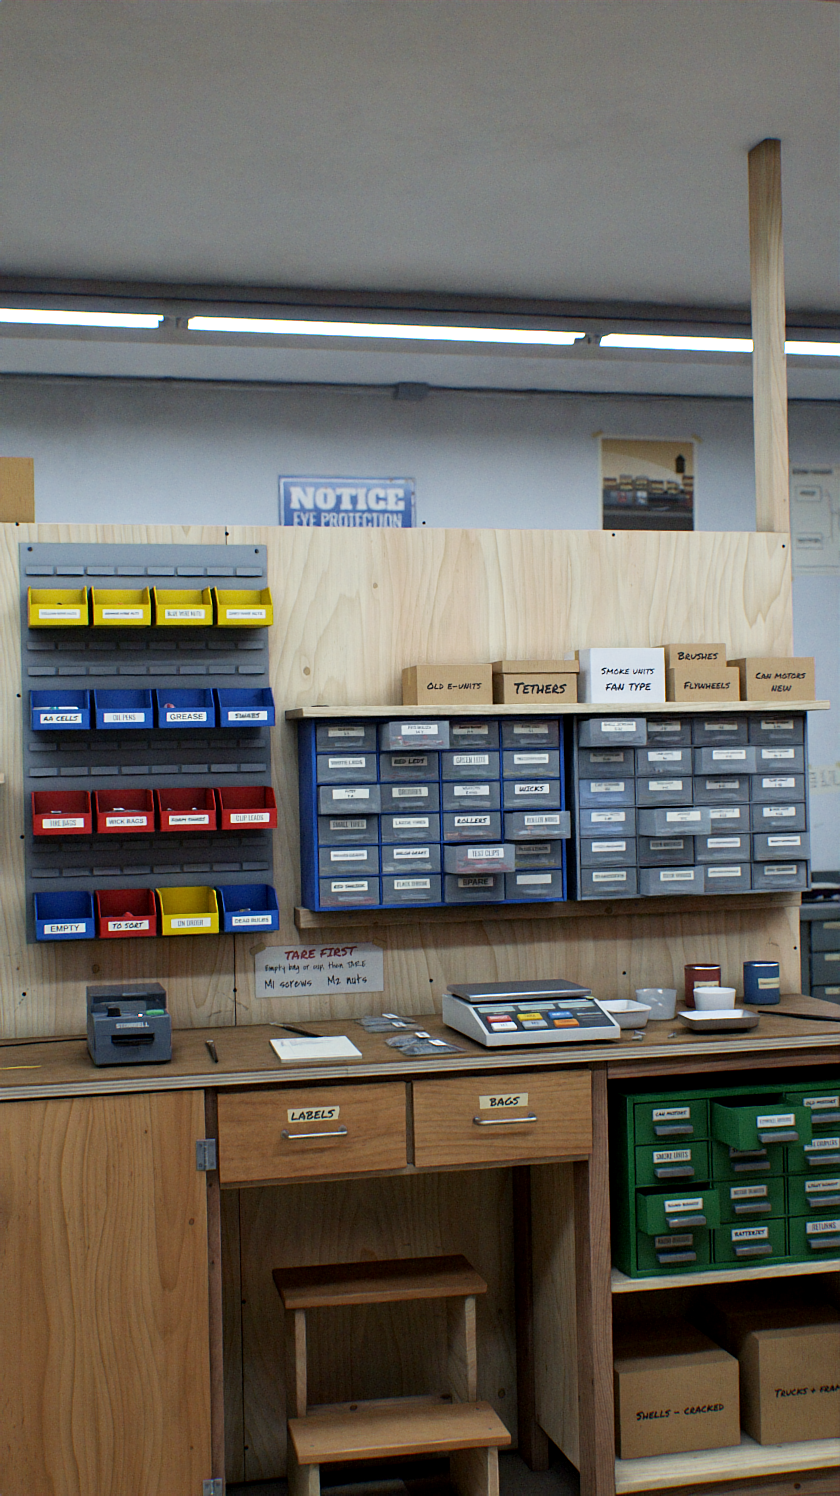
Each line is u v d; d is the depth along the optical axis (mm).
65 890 3387
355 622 3537
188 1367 2941
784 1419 3323
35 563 3381
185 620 3308
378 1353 3528
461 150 3816
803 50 3311
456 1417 3193
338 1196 3512
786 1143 3128
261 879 3480
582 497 6516
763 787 3745
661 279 4885
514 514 6451
